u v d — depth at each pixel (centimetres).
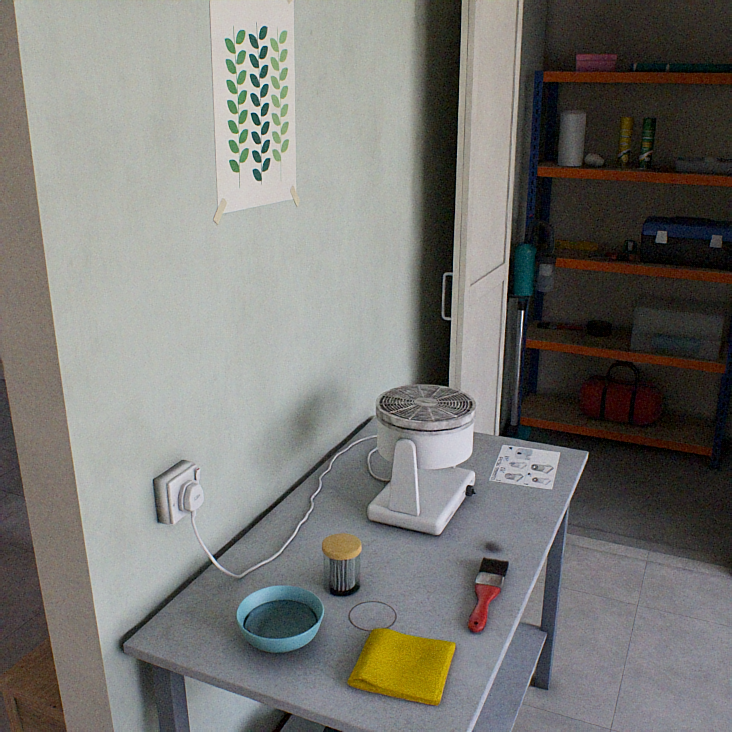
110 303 123.7
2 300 116.4
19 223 110.2
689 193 358.4
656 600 265.3
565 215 384.7
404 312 243.3
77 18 109.0
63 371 116.4
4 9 100.0
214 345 151.7
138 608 140.9
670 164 357.9
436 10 233.1
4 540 300.4
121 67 118.4
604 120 363.9
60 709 158.5
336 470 195.9
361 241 207.1
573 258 356.1
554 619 217.5
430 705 121.4
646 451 373.6
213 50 138.2
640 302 375.8
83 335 119.2
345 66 185.0
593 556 290.7
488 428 286.0
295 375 183.8
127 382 130.0
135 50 120.5
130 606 138.7
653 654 239.8
